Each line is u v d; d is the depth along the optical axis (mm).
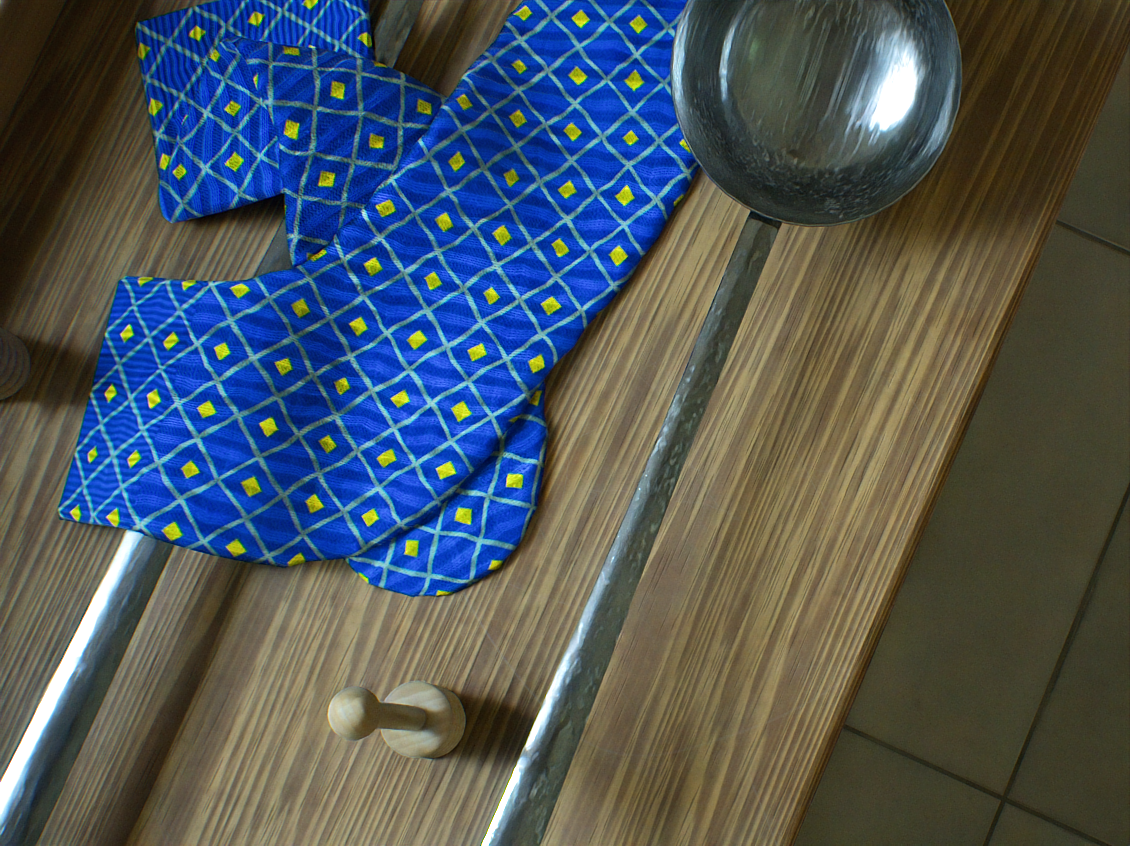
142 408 568
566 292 586
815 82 597
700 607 577
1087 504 1452
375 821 566
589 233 590
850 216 571
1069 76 604
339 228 575
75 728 549
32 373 586
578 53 599
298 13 596
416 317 580
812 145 598
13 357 573
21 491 580
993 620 1438
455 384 579
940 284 593
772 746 571
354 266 576
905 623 1437
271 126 579
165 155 593
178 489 558
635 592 555
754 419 586
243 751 569
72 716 550
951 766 1421
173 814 566
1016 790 1419
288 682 572
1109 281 1479
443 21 604
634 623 576
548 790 545
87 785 567
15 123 597
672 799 568
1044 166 599
